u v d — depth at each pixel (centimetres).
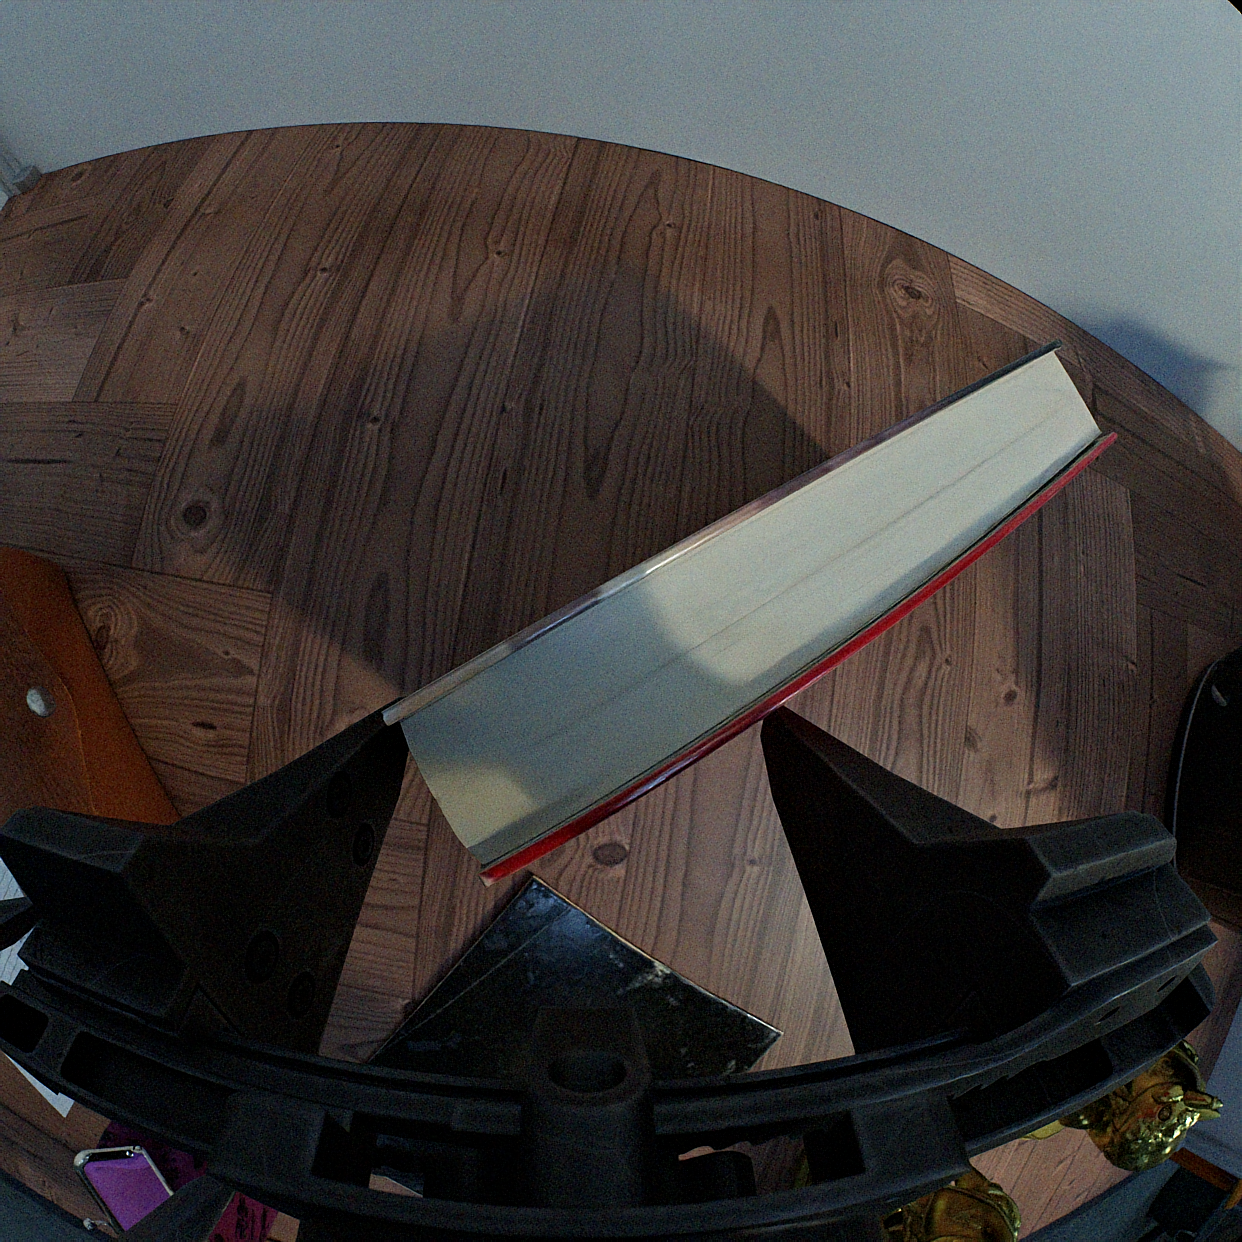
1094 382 33.3
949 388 30.4
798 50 20.0
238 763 23.1
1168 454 34.2
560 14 19.7
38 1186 15.1
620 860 25.0
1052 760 28.8
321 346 25.6
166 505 23.7
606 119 27.4
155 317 24.4
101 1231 15.9
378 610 24.7
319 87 23.8
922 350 30.5
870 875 8.1
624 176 29.1
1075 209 23.5
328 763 9.1
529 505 26.1
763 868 25.8
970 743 28.0
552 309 27.4
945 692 28.1
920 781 27.4
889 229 31.6
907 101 21.2
